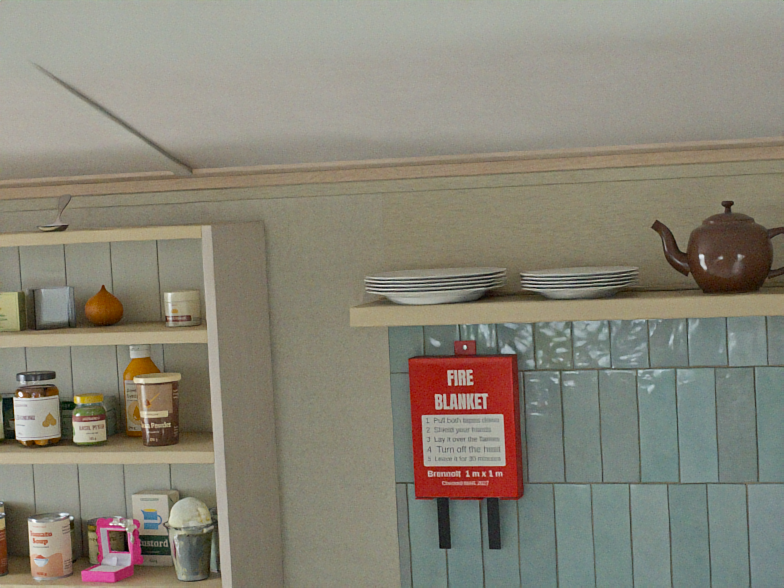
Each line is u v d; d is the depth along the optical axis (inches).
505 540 124.73
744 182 118.34
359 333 126.95
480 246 123.90
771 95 107.66
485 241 123.77
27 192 133.03
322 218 127.12
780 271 112.74
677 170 119.24
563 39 99.06
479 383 122.52
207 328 118.54
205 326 121.86
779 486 118.92
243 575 121.36
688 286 117.53
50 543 125.20
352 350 127.20
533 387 123.32
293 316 128.31
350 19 8.52
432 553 126.33
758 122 113.06
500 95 109.20
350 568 128.46
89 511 132.51
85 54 9.74
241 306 122.57
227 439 119.36
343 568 128.61
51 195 132.50
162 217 130.72
